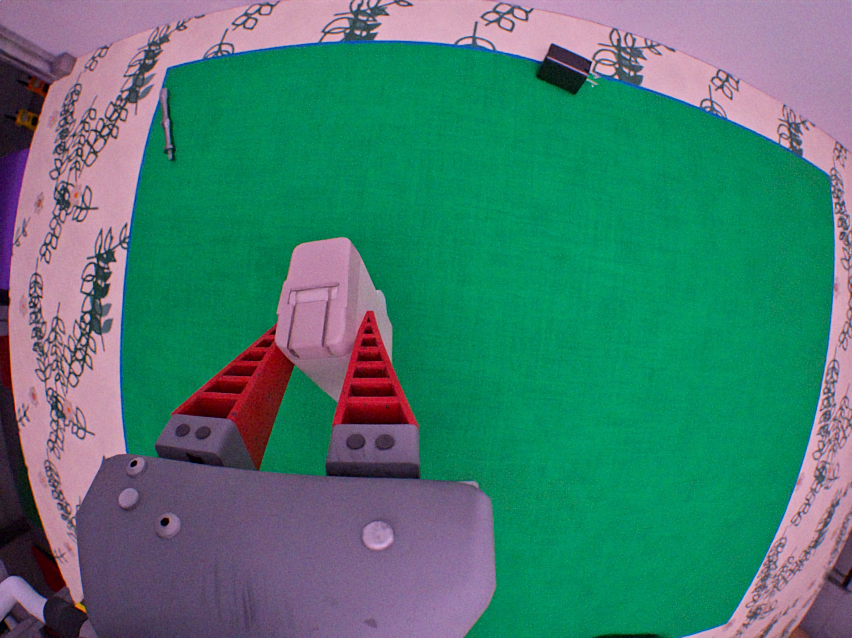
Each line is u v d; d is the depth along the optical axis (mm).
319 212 397
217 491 66
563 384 400
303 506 65
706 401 397
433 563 57
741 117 375
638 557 410
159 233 403
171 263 404
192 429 86
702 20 292
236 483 69
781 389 392
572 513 408
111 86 395
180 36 388
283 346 122
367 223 396
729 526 405
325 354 126
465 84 385
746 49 301
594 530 409
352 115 390
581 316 396
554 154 387
